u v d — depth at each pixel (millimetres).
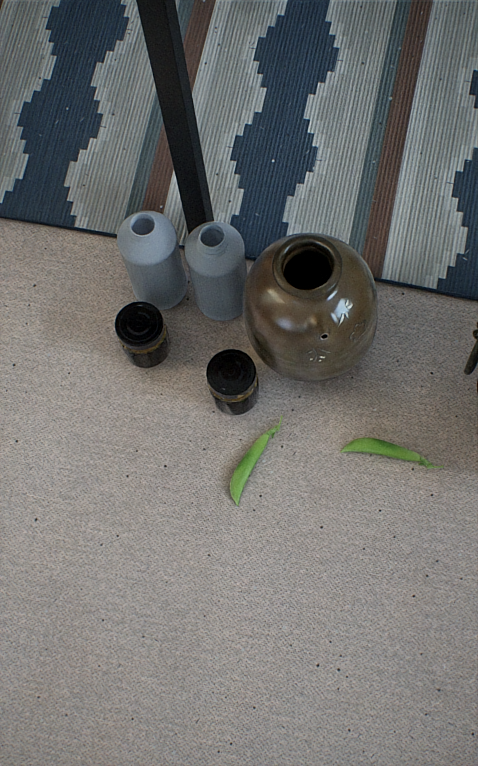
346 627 1872
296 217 2083
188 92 1705
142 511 1944
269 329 1794
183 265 2071
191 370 2013
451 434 1957
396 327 2018
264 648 1868
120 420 1993
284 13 2208
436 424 1963
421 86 2148
